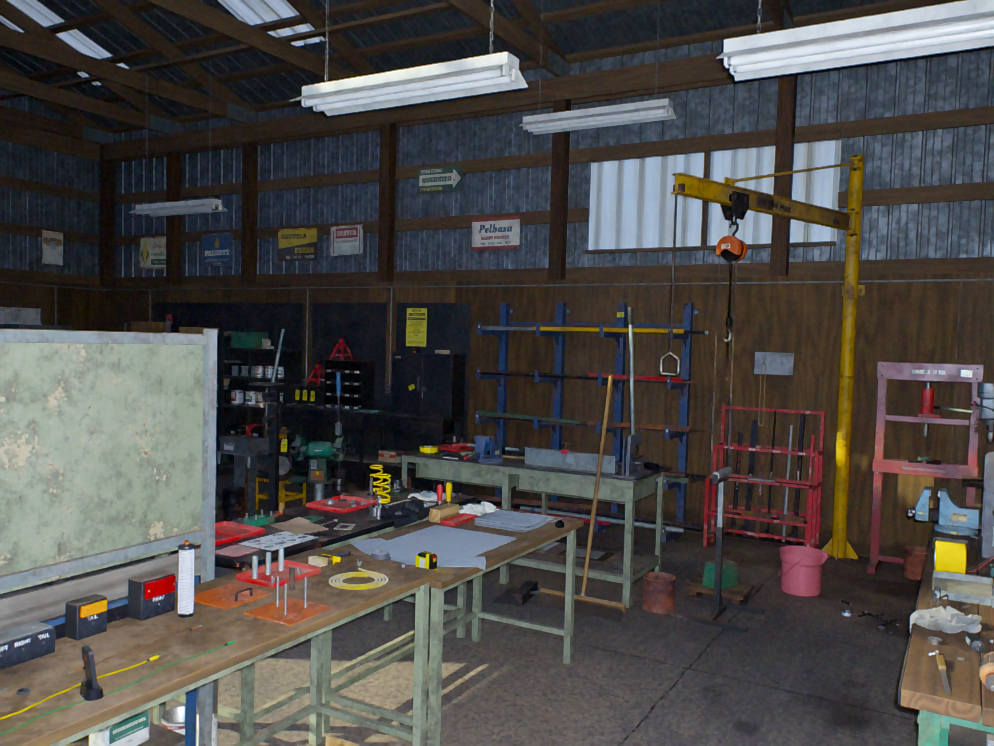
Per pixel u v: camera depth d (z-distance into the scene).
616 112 6.422
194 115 11.333
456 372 9.006
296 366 10.393
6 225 11.084
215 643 2.516
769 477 7.578
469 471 6.354
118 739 3.074
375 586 3.108
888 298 7.052
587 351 8.433
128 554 2.862
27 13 9.719
